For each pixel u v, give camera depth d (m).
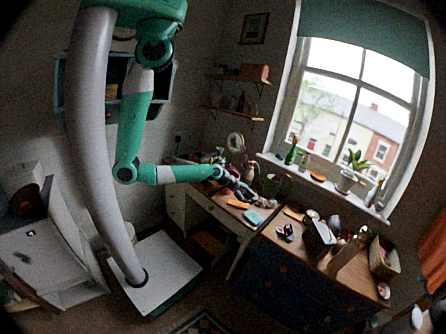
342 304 0.433
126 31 0.526
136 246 0.892
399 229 0.507
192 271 0.845
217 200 0.862
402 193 0.494
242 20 0.868
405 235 0.469
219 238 1.487
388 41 0.322
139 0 0.166
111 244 0.447
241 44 0.939
